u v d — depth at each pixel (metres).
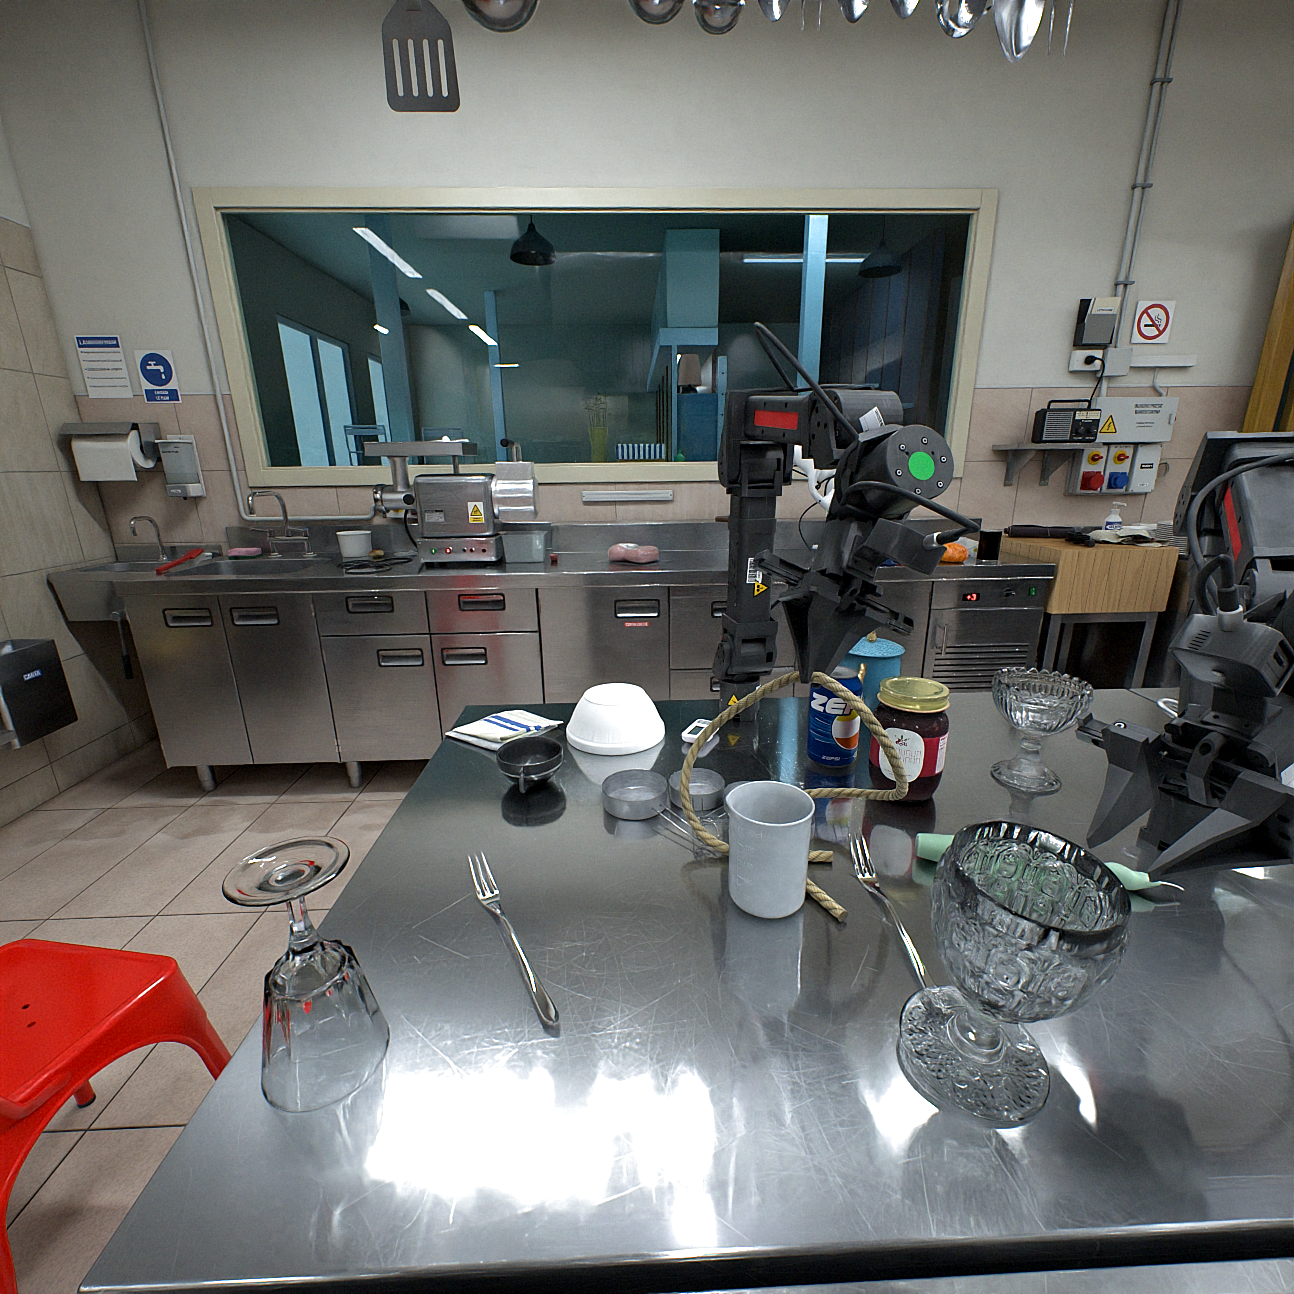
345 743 2.406
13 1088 0.860
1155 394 2.802
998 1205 0.325
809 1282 0.314
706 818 0.642
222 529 2.813
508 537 2.850
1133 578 2.317
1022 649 2.401
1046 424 2.664
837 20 2.371
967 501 2.907
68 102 2.352
